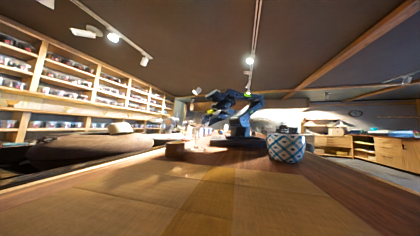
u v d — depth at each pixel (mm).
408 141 1570
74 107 1166
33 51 872
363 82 1642
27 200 98
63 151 228
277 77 1549
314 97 2473
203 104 3241
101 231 69
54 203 92
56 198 98
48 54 937
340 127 2636
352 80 1585
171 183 129
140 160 217
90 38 926
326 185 138
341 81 1626
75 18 753
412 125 2315
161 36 887
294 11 674
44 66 1007
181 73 1502
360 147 2464
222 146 398
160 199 100
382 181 152
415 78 1479
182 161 217
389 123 2414
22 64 822
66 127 1036
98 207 89
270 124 3063
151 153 273
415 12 624
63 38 934
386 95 2212
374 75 1426
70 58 1138
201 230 71
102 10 696
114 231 69
